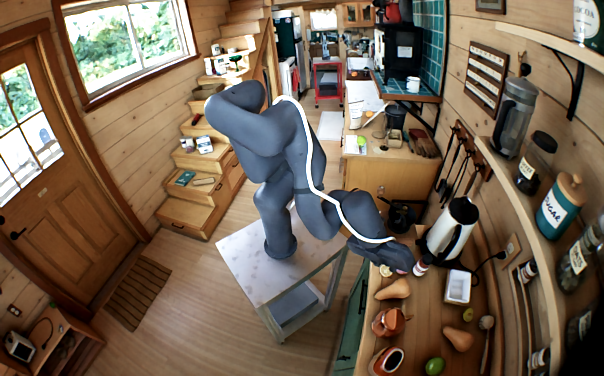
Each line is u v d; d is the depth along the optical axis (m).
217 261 1.677
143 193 1.888
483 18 0.507
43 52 0.945
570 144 0.163
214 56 2.661
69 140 1.283
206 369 0.904
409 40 1.120
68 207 1.261
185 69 2.345
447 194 0.921
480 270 0.451
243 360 0.959
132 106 1.736
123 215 1.710
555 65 0.193
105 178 1.490
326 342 0.993
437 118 1.120
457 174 0.835
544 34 0.138
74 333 0.829
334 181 2.295
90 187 1.459
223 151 2.096
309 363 0.890
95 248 1.447
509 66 0.411
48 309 0.805
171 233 1.991
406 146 1.204
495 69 0.487
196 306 1.330
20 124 0.910
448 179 0.933
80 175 1.375
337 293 1.282
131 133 1.747
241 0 2.968
